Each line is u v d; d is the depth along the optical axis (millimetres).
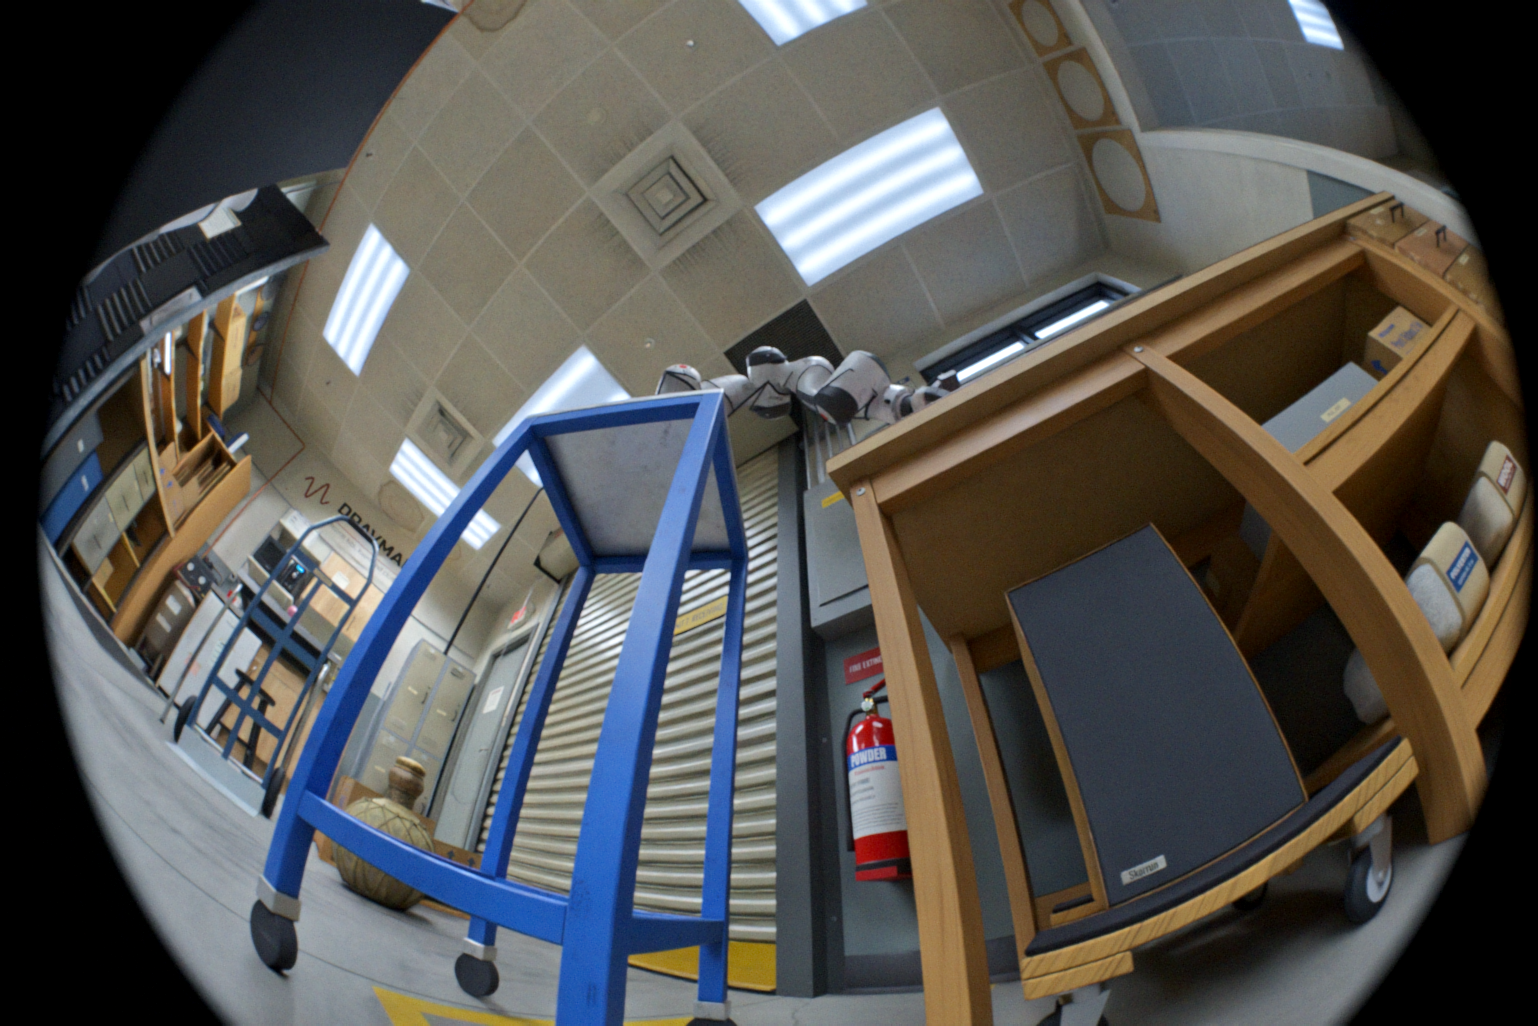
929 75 1401
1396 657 110
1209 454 415
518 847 1460
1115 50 772
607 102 1471
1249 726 262
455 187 1617
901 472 675
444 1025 152
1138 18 793
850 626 1363
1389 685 115
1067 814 685
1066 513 778
